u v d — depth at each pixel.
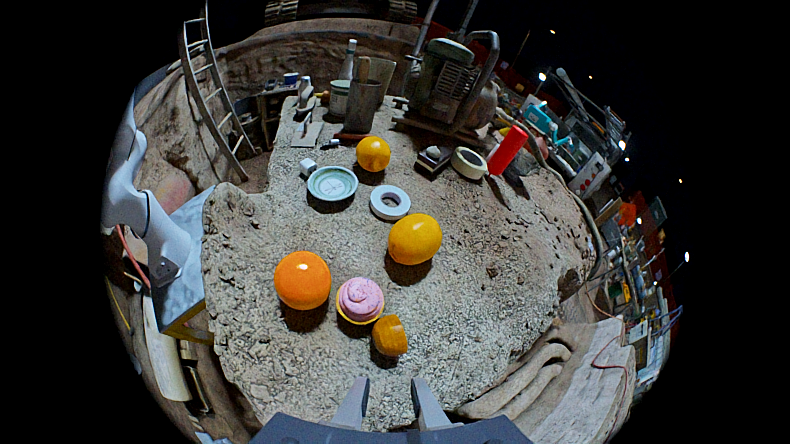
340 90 0.452
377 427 0.146
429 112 0.564
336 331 0.217
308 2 1.078
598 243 0.567
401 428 0.477
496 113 0.565
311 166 0.337
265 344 0.156
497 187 0.532
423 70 0.437
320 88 1.719
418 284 0.289
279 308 0.208
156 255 0.167
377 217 0.341
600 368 0.360
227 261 0.180
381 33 1.410
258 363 0.135
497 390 0.573
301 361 0.179
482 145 0.601
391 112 0.649
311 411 0.133
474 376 0.216
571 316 1.476
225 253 0.181
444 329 0.256
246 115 1.254
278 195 0.308
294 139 0.394
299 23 0.936
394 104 0.718
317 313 0.223
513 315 0.284
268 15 0.636
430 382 0.203
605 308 1.779
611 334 0.525
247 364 0.127
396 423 0.155
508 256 0.332
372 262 0.290
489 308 0.293
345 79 0.518
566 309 1.517
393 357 0.216
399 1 1.108
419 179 0.438
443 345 0.241
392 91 2.135
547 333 0.770
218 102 0.991
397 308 0.259
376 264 0.290
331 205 0.330
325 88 1.749
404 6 1.175
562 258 0.389
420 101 0.510
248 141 1.370
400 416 0.163
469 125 0.580
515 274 0.310
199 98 0.521
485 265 0.336
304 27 0.998
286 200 0.307
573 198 0.632
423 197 0.405
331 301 0.239
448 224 0.380
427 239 0.260
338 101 0.484
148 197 0.120
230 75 0.942
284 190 0.318
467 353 0.239
